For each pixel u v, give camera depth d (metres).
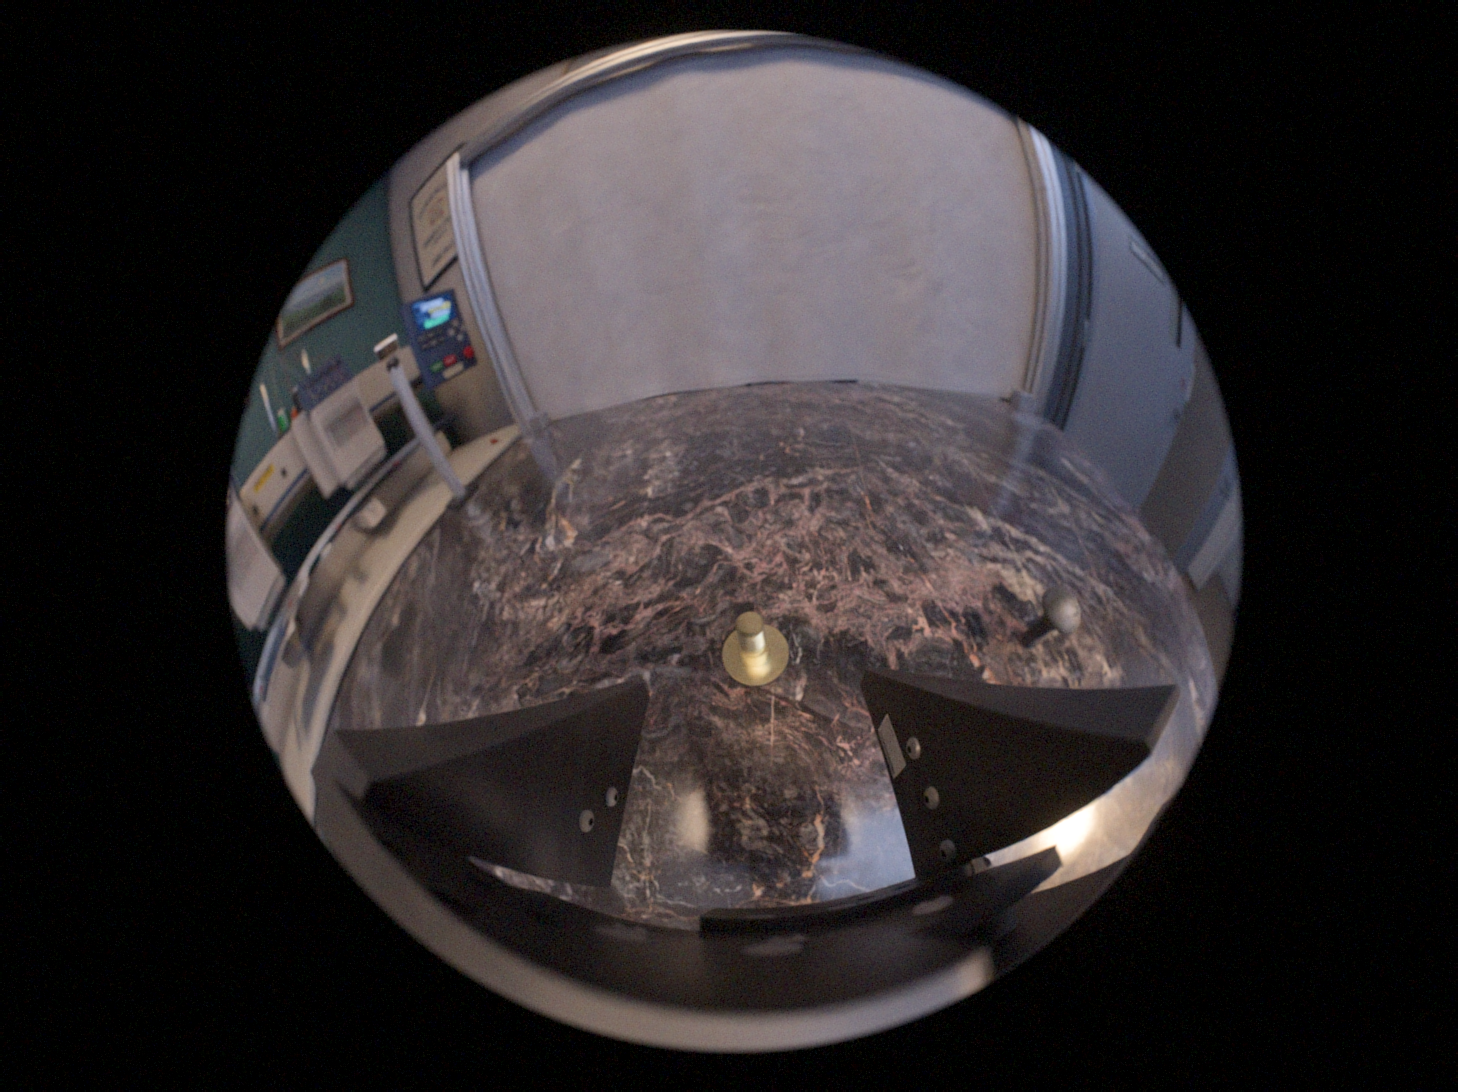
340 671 0.161
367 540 0.484
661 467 0.317
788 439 0.324
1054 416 0.647
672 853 0.085
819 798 0.098
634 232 0.304
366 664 0.155
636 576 0.209
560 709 0.054
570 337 0.441
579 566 0.225
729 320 0.420
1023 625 0.129
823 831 0.086
